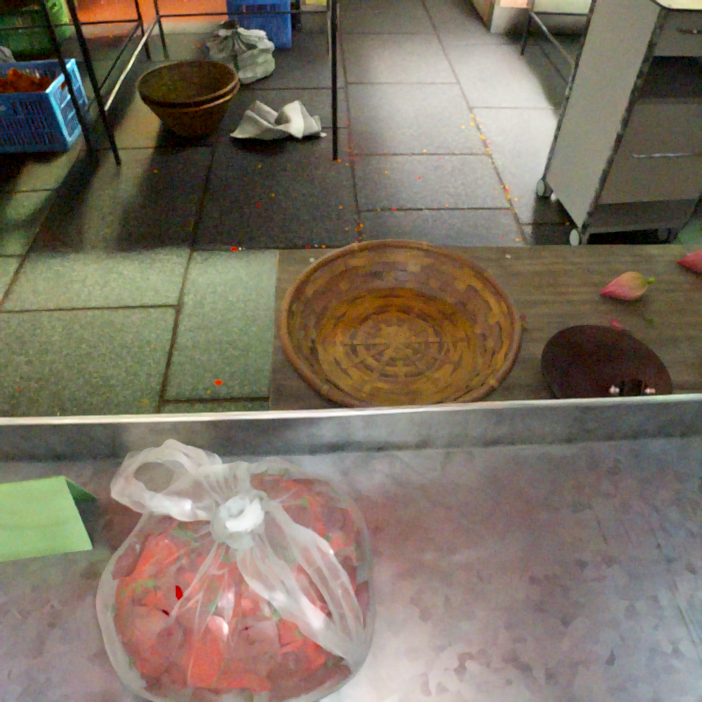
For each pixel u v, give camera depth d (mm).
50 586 432
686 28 1485
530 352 838
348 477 505
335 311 880
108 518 473
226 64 2617
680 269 970
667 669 393
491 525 474
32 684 382
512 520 477
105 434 485
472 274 877
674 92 1678
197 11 3797
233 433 492
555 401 489
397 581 441
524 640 409
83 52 2076
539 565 450
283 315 794
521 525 474
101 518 473
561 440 528
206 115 2480
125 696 380
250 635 320
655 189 1914
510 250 995
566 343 809
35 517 428
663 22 1459
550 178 2219
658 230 2156
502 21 3520
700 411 507
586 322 881
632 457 520
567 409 493
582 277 951
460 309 884
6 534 431
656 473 508
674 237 2117
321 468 511
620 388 749
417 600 430
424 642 409
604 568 447
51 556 449
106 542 458
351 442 512
